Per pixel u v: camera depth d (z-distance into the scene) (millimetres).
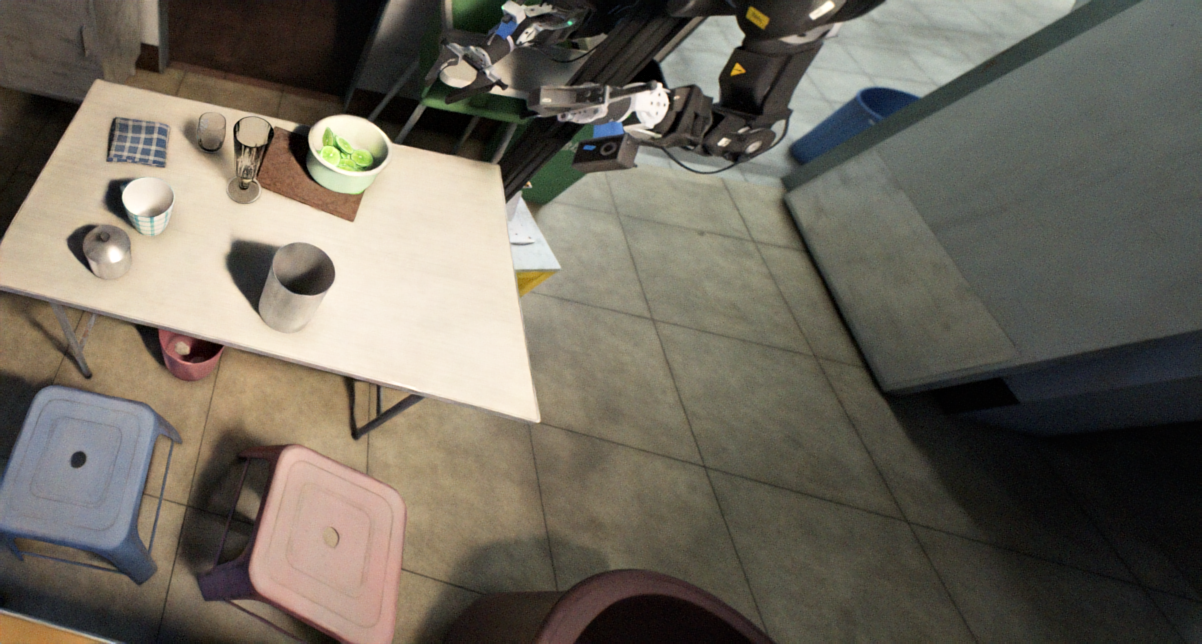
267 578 869
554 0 979
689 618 969
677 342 1727
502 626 1057
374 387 1542
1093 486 1577
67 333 1177
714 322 1784
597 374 1634
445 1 1409
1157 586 1443
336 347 832
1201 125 1318
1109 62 1478
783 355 1733
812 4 650
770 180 2216
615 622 1123
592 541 1360
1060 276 1428
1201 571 1475
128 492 924
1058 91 1543
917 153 1784
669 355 1696
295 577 875
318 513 933
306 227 973
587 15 999
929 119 1786
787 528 1428
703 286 1869
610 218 2026
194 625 1183
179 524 1292
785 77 729
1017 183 1552
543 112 739
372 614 857
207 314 847
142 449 967
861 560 1403
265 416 1463
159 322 831
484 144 2224
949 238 1643
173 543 1268
